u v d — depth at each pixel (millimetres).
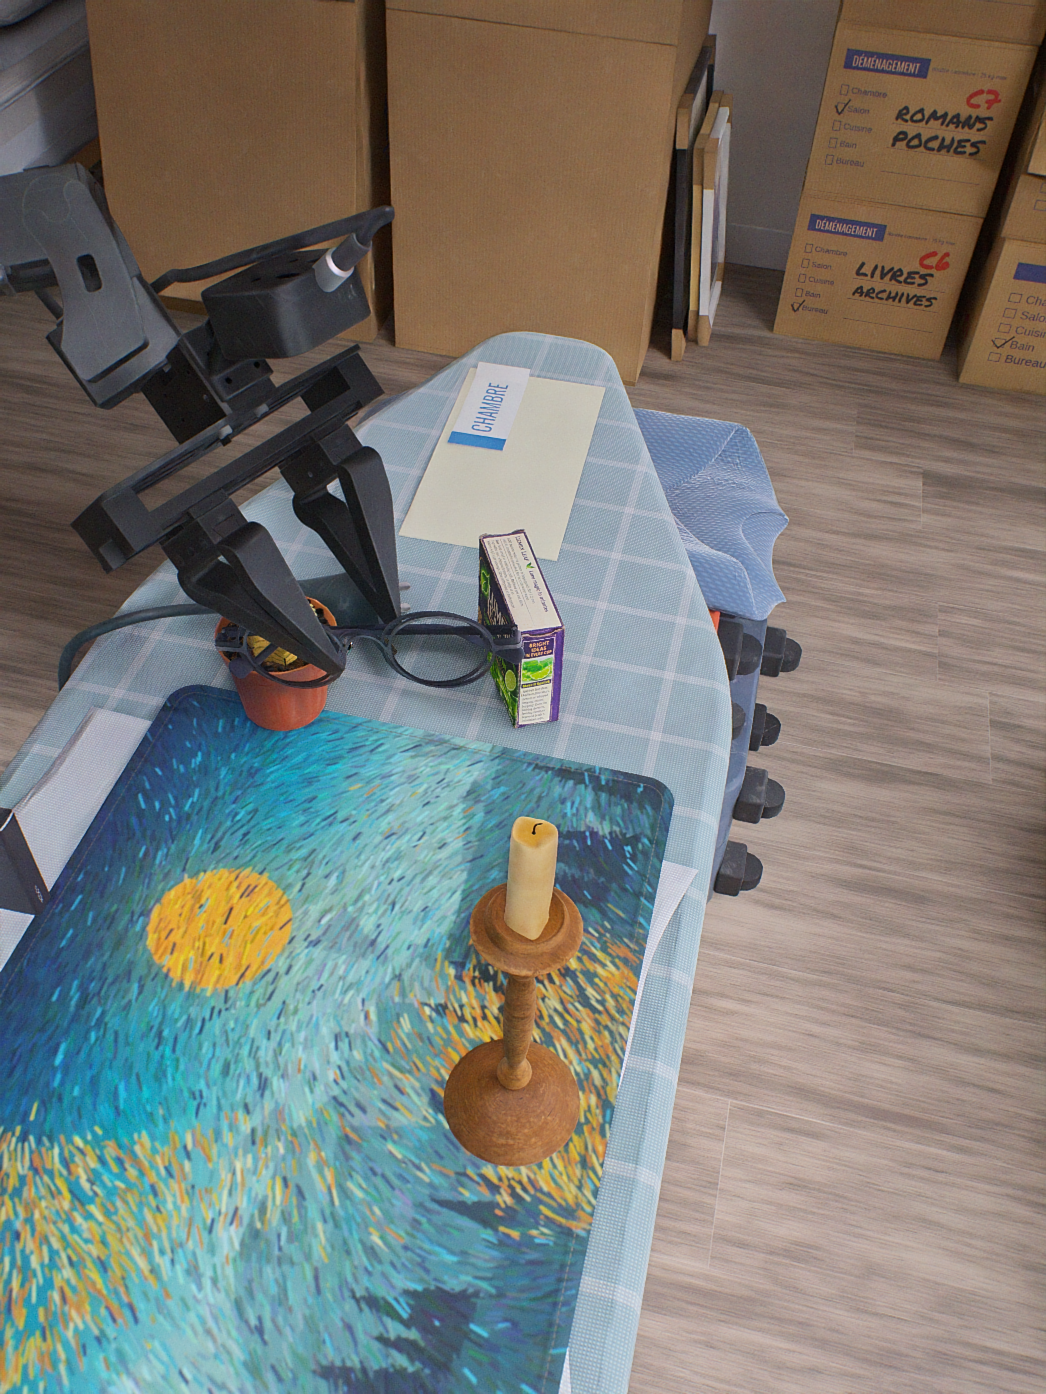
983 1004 1577
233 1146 533
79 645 741
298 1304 491
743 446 1566
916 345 2646
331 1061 562
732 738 1471
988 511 2296
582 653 756
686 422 1550
